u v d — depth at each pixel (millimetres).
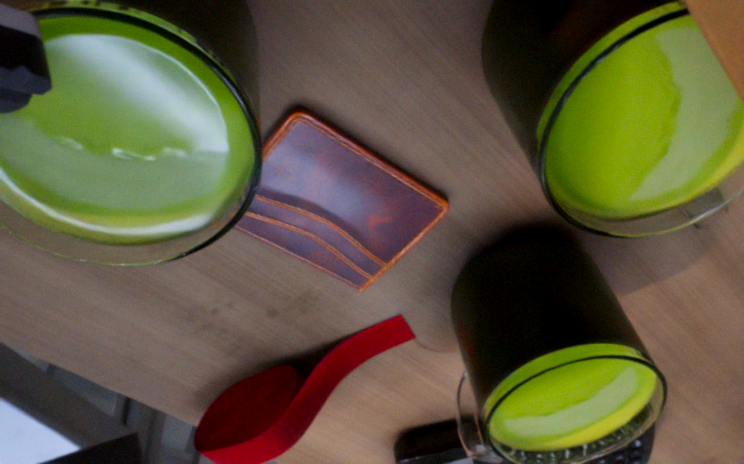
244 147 214
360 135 318
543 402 330
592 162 239
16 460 626
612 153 238
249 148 214
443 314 407
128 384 406
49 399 622
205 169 218
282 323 392
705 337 458
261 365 413
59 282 349
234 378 417
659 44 213
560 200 247
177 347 392
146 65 194
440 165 336
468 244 373
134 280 355
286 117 303
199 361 402
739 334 461
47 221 222
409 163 332
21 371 607
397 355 425
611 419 348
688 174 249
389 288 386
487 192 351
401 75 301
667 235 390
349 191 330
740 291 432
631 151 239
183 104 203
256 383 411
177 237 233
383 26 286
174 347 392
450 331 418
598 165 240
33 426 599
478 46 298
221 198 226
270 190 323
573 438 354
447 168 337
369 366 428
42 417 603
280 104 302
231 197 225
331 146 312
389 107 311
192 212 228
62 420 627
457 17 288
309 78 296
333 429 466
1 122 199
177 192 222
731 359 479
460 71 304
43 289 350
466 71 305
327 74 296
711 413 521
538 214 366
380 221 345
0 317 358
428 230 354
